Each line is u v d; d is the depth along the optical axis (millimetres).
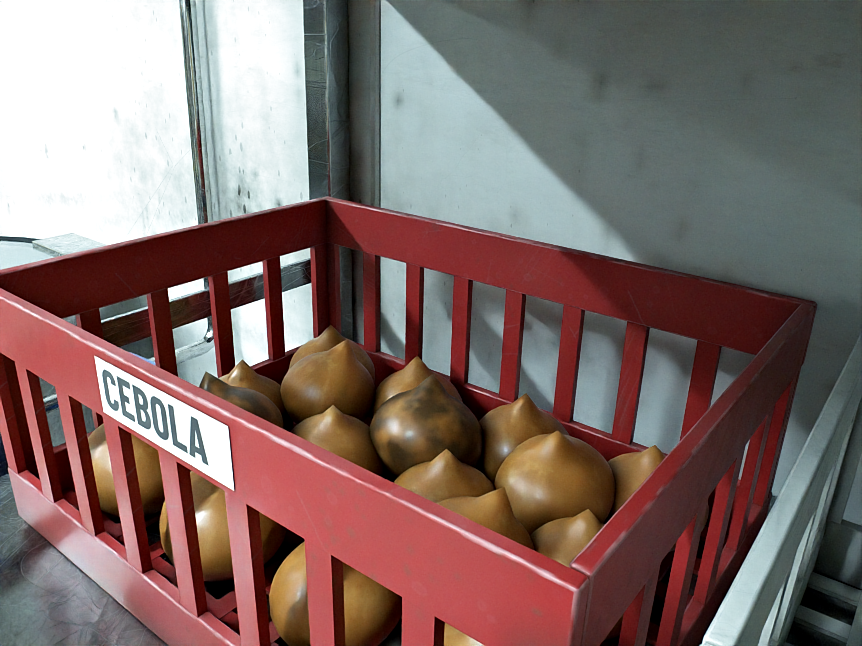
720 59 477
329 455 257
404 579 243
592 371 607
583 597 202
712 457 290
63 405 384
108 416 350
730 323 446
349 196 709
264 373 626
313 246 636
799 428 514
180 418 305
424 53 620
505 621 219
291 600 350
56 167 1083
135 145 933
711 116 491
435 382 484
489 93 592
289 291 822
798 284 487
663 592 422
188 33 767
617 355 588
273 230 594
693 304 457
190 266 539
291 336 843
